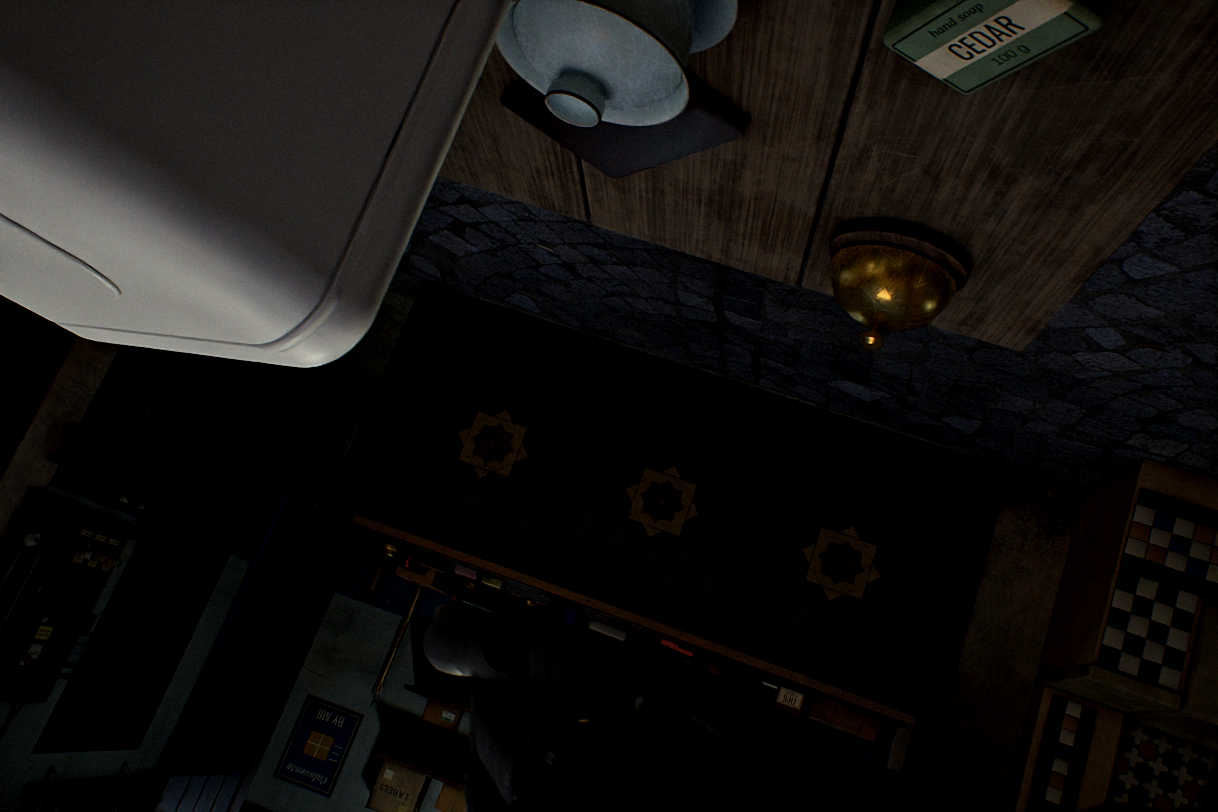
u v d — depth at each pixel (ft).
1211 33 1.603
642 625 11.516
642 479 12.051
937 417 11.265
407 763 17.651
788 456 12.044
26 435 12.713
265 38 1.085
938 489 11.810
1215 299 7.420
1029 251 2.308
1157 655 9.871
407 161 1.207
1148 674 9.832
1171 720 11.023
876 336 2.418
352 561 19.324
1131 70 1.720
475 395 12.438
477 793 0.783
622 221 2.852
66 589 14.297
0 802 14.723
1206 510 10.175
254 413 17.746
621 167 2.491
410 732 18.529
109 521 14.688
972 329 2.744
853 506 11.858
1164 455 10.191
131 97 1.004
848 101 2.089
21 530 13.049
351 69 1.152
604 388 12.323
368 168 1.174
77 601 14.622
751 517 11.843
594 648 0.719
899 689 11.293
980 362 9.605
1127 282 7.590
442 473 12.217
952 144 2.045
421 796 17.850
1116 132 1.865
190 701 10.130
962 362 9.757
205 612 18.413
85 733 16.148
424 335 12.666
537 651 0.732
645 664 0.691
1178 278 7.340
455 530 11.989
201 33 1.043
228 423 17.045
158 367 14.712
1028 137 1.953
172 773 9.983
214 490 17.324
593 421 12.229
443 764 18.418
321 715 18.734
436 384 12.499
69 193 1.001
